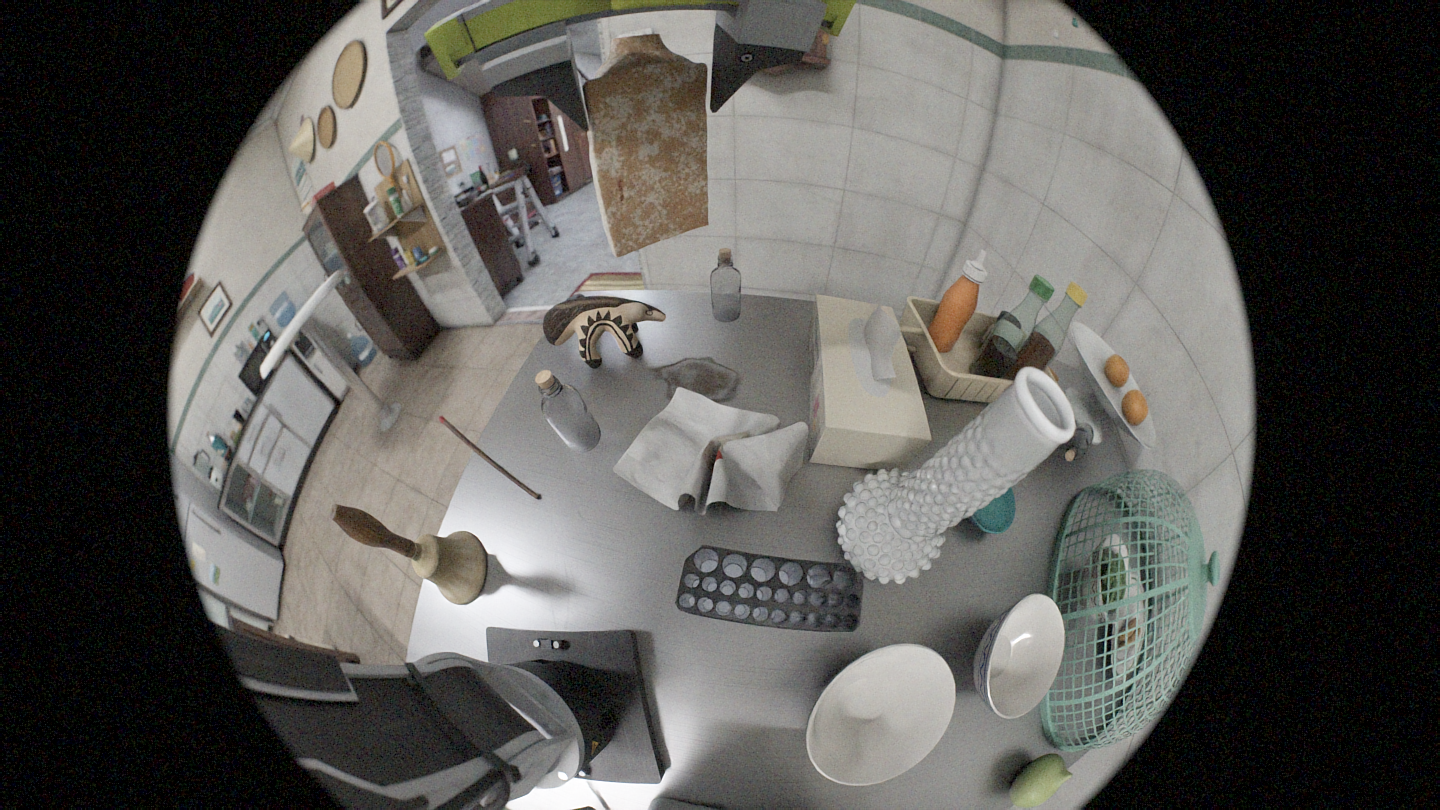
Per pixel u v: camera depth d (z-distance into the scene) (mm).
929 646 174
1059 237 365
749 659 191
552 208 3422
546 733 95
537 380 230
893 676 155
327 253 828
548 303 1820
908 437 226
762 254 1172
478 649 181
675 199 182
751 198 977
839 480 275
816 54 419
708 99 674
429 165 824
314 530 811
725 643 200
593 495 278
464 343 1677
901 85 474
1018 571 191
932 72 383
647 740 140
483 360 1545
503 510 267
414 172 779
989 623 170
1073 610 137
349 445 1224
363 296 1093
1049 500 225
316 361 1151
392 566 817
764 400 333
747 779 123
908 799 77
